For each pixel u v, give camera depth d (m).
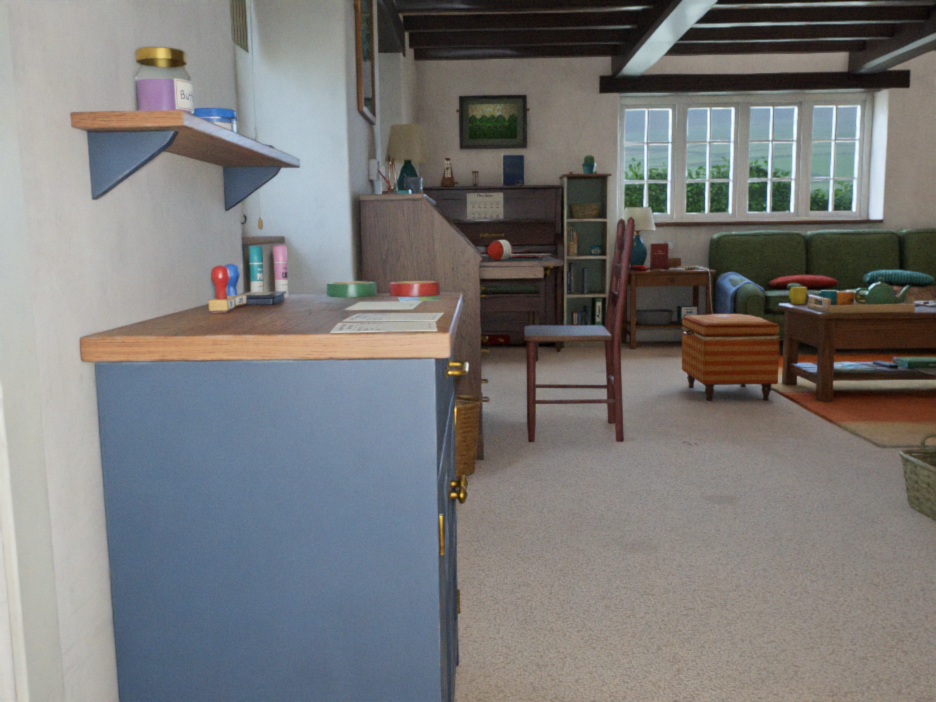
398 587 1.052
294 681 1.071
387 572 1.049
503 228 6.457
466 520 2.680
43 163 0.942
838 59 6.628
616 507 2.786
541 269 3.316
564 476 3.147
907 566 2.267
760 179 7.043
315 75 3.144
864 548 2.399
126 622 1.065
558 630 1.931
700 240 6.836
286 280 1.610
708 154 7.024
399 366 1.014
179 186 1.369
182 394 1.024
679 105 6.950
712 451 3.472
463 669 1.765
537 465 3.301
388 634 1.060
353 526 1.042
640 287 6.896
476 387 3.360
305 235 3.223
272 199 3.208
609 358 3.957
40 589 0.898
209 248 1.517
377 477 1.033
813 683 1.691
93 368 1.058
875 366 4.745
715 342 4.420
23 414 0.869
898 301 4.378
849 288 6.541
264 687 1.073
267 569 1.052
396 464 1.031
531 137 6.754
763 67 6.648
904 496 2.857
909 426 3.828
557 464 3.311
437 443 1.036
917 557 2.328
